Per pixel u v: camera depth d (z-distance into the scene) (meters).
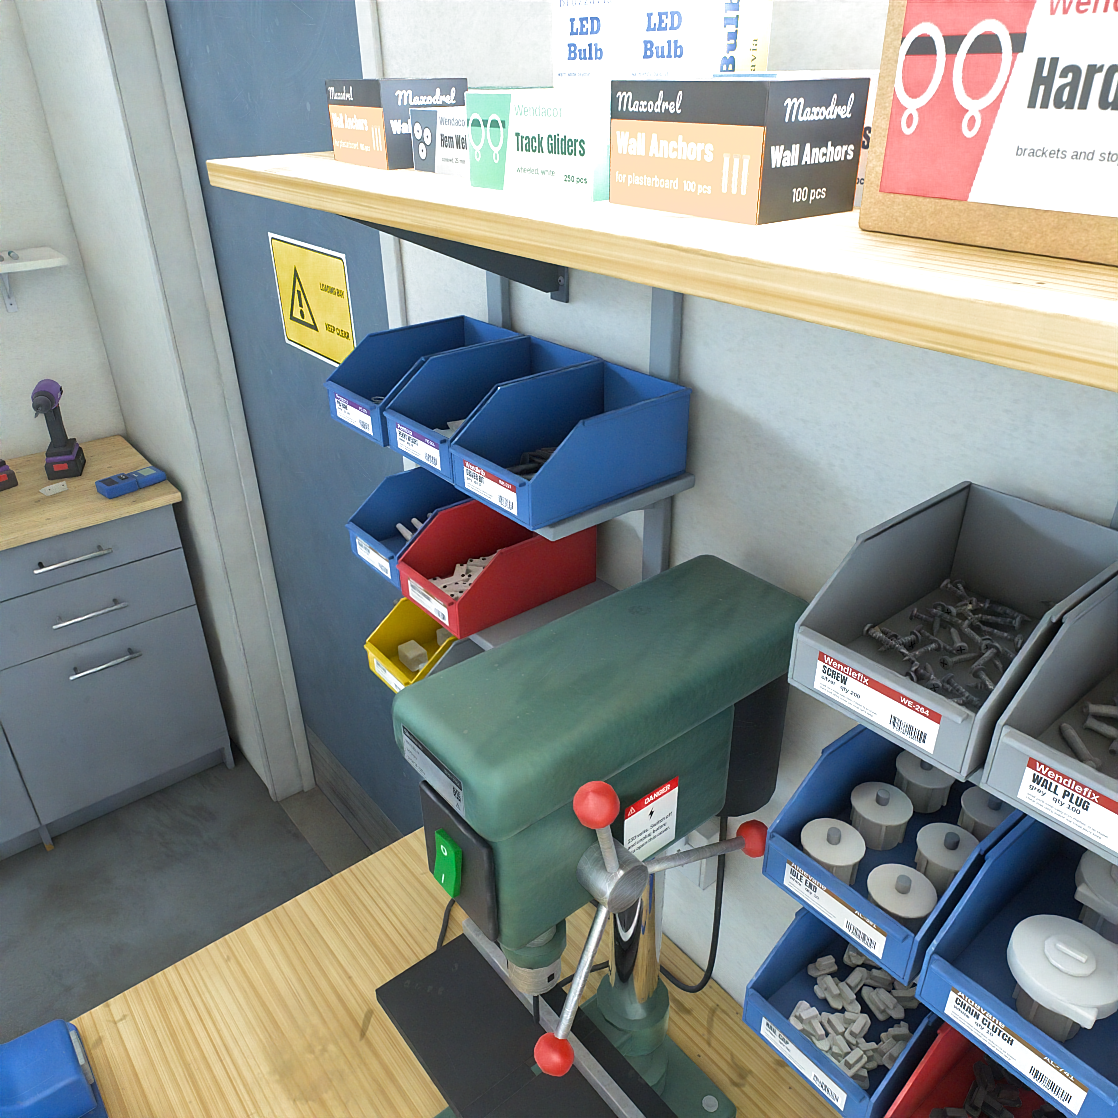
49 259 2.116
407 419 0.770
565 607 0.863
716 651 0.607
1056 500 0.538
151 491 2.197
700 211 0.426
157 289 1.846
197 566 2.387
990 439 0.558
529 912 0.580
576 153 0.475
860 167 0.443
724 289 0.354
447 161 0.607
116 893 2.238
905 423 0.601
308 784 2.541
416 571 0.886
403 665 1.041
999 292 0.281
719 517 0.770
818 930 0.675
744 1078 0.906
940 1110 0.580
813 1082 0.605
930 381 0.578
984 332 0.279
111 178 1.888
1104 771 0.428
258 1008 0.982
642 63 0.542
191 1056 0.935
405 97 0.632
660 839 0.631
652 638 0.620
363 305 1.405
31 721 2.188
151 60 1.672
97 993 1.996
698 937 1.006
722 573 0.697
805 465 0.679
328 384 0.859
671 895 1.023
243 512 2.123
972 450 0.570
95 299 2.350
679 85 0.414
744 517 0.746
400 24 0.910
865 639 0.529
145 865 2.316
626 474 0.709
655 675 0.582
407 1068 0.920
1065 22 0.301
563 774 0.531
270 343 1.768
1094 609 0.431
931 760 0.438
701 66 0.512
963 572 0.574
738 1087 0.899
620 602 0.662
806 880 0.543
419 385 0.807
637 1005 0.797
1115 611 0.456
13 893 2.243
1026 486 0.550
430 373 0.810
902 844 0.591
